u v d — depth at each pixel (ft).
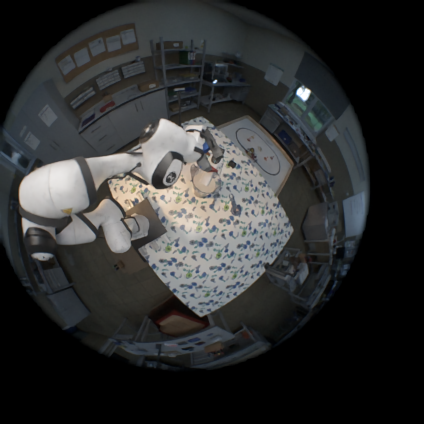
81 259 3.634
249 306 2.617
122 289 3.300
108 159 0.773
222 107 7.907
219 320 2.418
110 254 4.028
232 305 2.875
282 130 5.984
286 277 1.727
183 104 6.961
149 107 4.748
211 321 1.433
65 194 0.339
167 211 2.582
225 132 4.316
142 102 4.240
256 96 6.608
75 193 0.391
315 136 3.524
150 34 1.450
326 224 1.953
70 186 0.362
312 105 2.248
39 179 0.215
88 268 3.491
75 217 0.740
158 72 4.198
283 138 5.852
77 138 3.539
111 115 3.780
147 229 2.241
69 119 2.571
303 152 5.393
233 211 2.469
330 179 2.868
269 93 5.207
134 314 2.584
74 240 0.625
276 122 5.181
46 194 0.244
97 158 0.664
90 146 4.539
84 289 2.712
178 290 1.845
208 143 1.092
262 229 2.347
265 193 2.711
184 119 7.070
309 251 3.231
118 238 1.103
